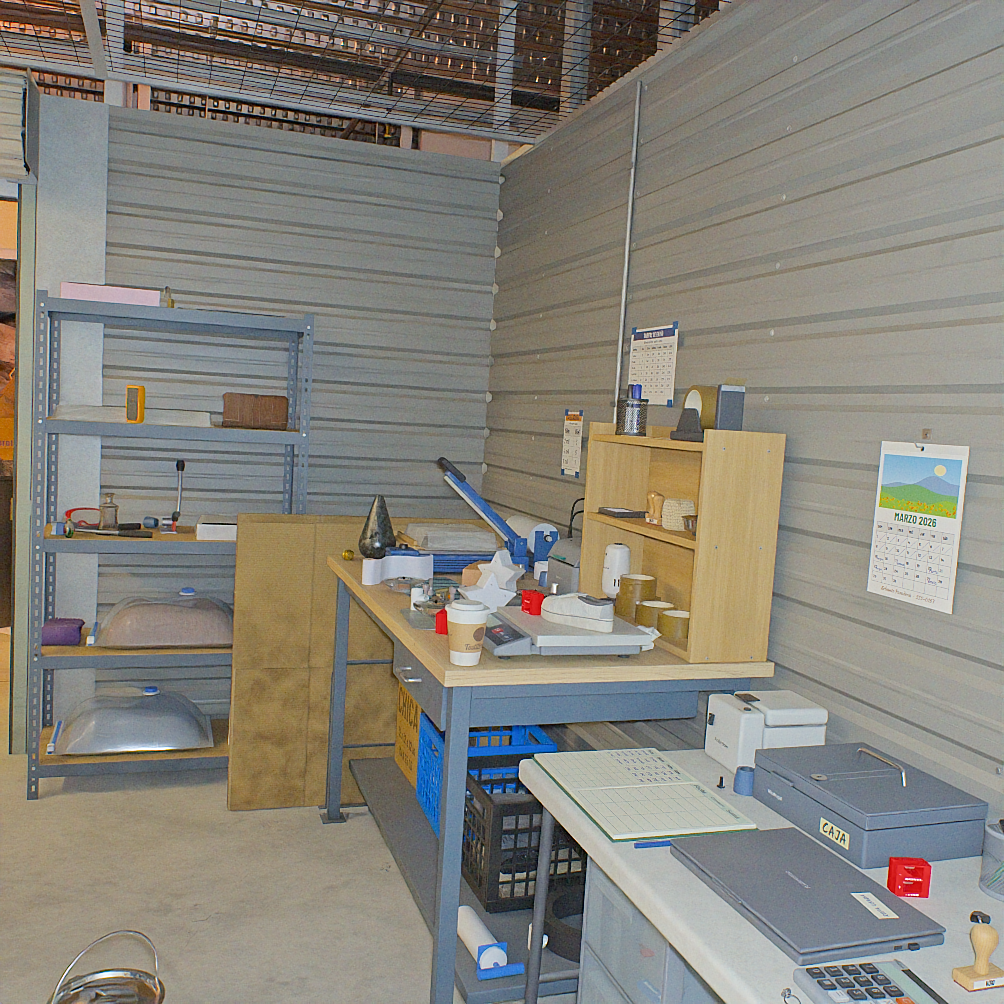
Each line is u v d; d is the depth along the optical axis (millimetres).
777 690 2200
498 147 4191
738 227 2405
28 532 3735
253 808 3415
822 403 2109
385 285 4057
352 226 3990
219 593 3976
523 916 2405
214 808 3416
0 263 7234
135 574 3879
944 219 1782
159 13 5157
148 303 3387
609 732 3009
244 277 3880
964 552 1700
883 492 1881
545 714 2130
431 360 4165
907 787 1648
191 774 3712
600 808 1680
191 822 3293
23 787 3496
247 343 3928
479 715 2082
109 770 3468
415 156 4041
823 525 2063
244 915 2718
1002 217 1667
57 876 2872
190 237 3801
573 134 3464
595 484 2672
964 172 1725
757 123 2340
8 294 6870
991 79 1671
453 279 4150
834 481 2051
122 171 3716
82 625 3597
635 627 2164
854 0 2018
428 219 4084
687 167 2687
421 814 2977
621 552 2618
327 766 3458
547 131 3646
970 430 1695
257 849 3124
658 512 2416
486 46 5398
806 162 2155
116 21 3684
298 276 3944
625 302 2963
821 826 1619
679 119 2742
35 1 5041
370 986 2421
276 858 3070
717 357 2480
